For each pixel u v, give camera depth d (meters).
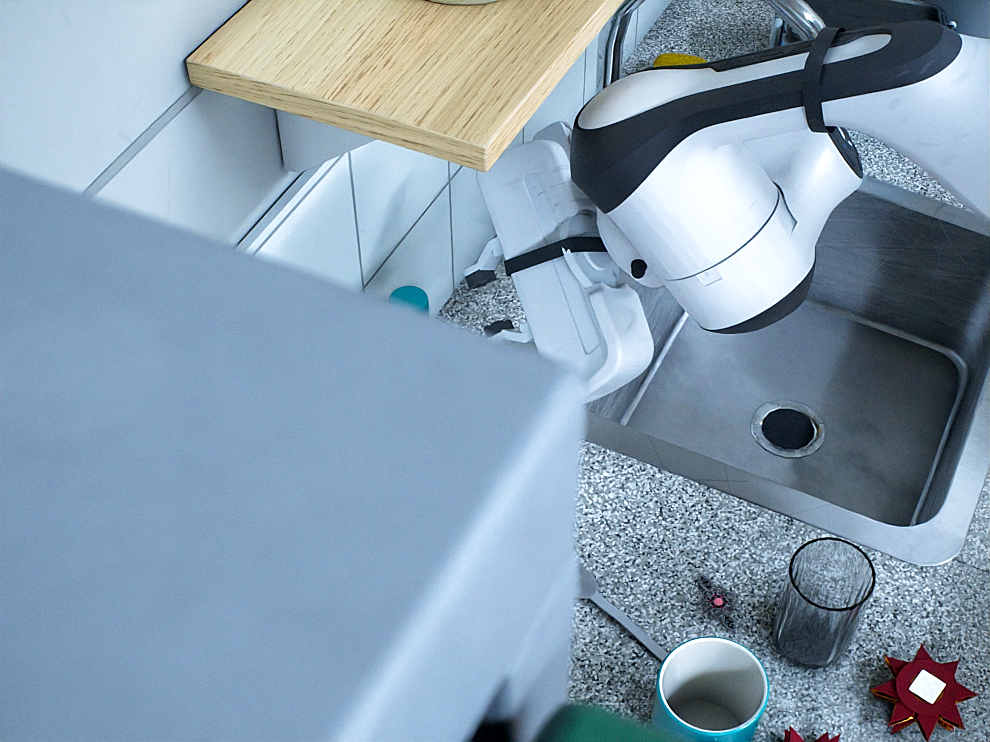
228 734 0.068
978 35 1.510
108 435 0.080
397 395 0.082
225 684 0.070
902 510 1.365
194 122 0.843
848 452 1.413
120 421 0.081
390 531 0.076
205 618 0.073
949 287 1.442
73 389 0.083
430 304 1.289
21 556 0.075
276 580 0.074
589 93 1.485
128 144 0.789
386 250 1.154
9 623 0.072
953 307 1.457
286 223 0.979
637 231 0.842
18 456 0.080
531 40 0.805
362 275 1.129
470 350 0.084
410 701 0.073
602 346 1.004
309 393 0.082
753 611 1.104
